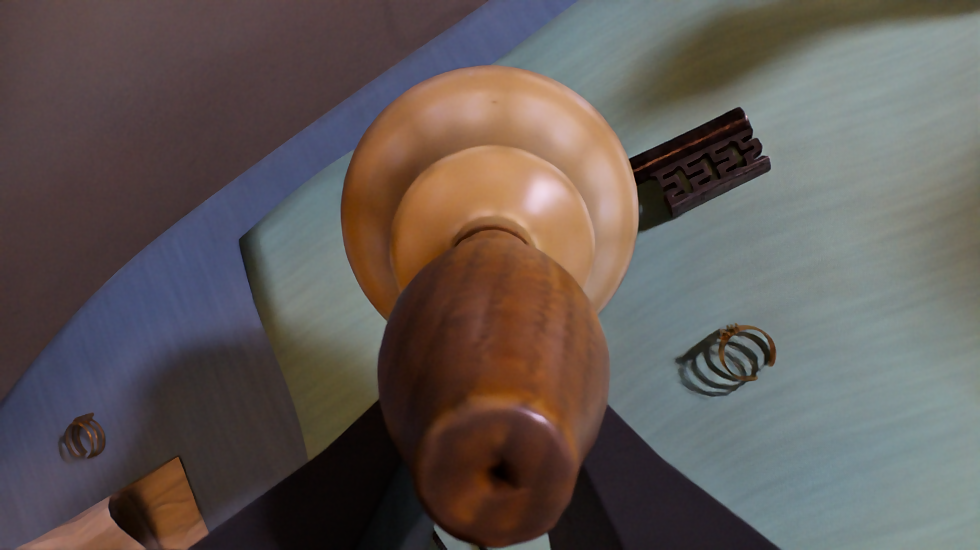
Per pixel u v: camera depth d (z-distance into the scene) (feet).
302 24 1.218
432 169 0.520
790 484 0.833
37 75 1.021
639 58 0.953
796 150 0.878
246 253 1.103
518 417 0.185
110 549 1.034
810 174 0.869
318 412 1.032
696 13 0.937
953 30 0.833
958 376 0.789
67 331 1.206
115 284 1.181
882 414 0.811
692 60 0.931
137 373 1.144
